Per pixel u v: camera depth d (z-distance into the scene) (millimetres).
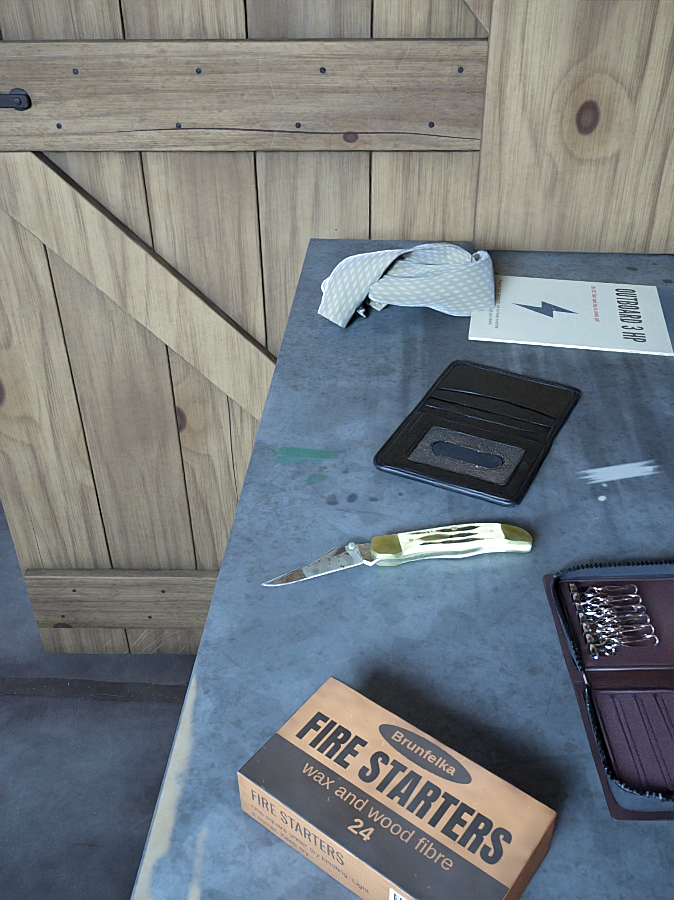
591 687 474
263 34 997
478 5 958
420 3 976
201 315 1176
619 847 402
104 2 983
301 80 1003
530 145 902
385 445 658
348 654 498
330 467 644
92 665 1584
